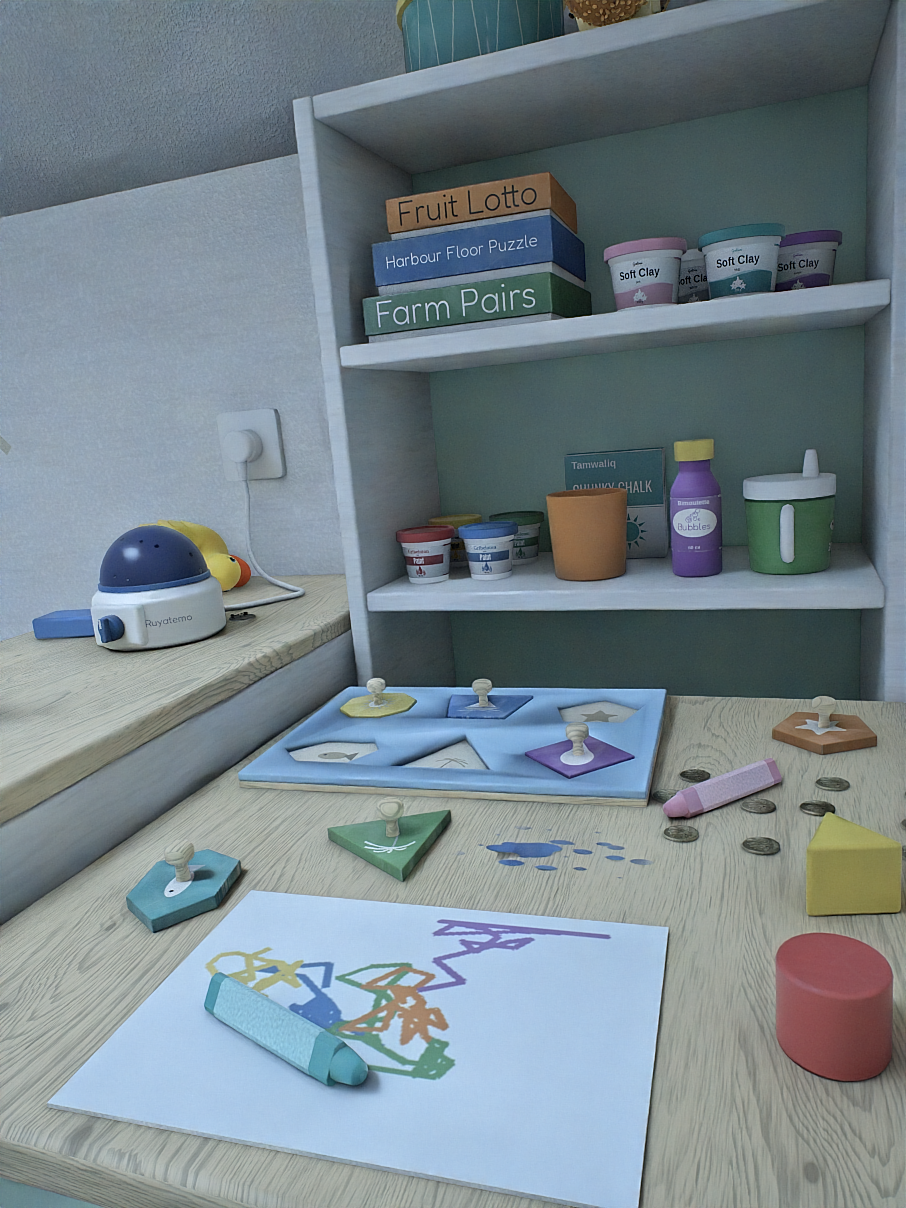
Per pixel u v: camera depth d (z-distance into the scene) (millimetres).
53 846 505
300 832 522
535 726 632
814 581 701
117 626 734
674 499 750
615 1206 259
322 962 390
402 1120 297
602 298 888
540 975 367
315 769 588
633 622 953
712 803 502
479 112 752
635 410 902
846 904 391
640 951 378
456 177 910
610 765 553
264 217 1013
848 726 590
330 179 760
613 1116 291
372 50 1006
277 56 1026
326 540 1081
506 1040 331
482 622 1014
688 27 625
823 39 660
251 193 1012
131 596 746
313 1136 294
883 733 593
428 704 702
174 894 448
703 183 833
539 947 387
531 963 376
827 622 885
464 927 407
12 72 1087
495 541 813
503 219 741
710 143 823
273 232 1013
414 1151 284
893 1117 283
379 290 779
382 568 854
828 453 849
